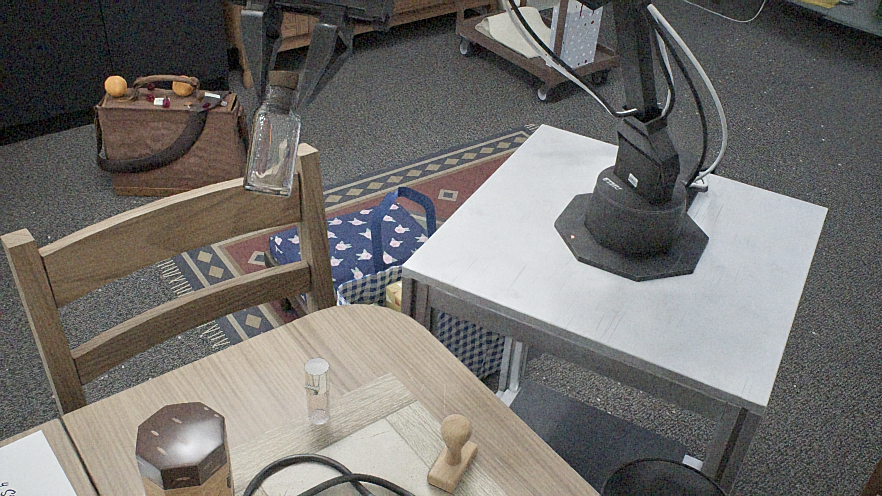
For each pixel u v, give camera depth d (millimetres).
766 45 3829
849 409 2009
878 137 3155
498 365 2017
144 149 2464
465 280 1098
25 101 2693
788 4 4289
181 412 766
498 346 1968
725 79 3503
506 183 1297
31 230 2404
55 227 2421
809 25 4064
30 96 2695
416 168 2784
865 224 2667
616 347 1010
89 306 2157
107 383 1947
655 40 935
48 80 2704
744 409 971
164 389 947
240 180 1051
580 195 1263
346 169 2764
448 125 3047
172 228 1020
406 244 2023
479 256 1142
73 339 2057
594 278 1116
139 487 839
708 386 970
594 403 1979
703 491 646
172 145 2451
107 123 2417
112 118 2407
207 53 2996
